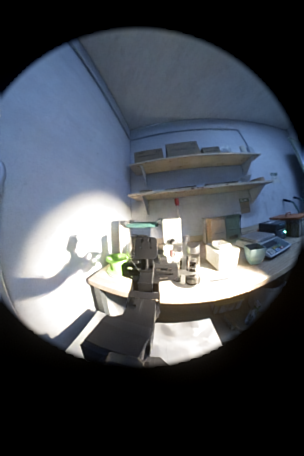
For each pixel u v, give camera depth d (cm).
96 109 49.9
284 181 42.3
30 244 16.1
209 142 89.7
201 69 34.8
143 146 116.4
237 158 62.4
